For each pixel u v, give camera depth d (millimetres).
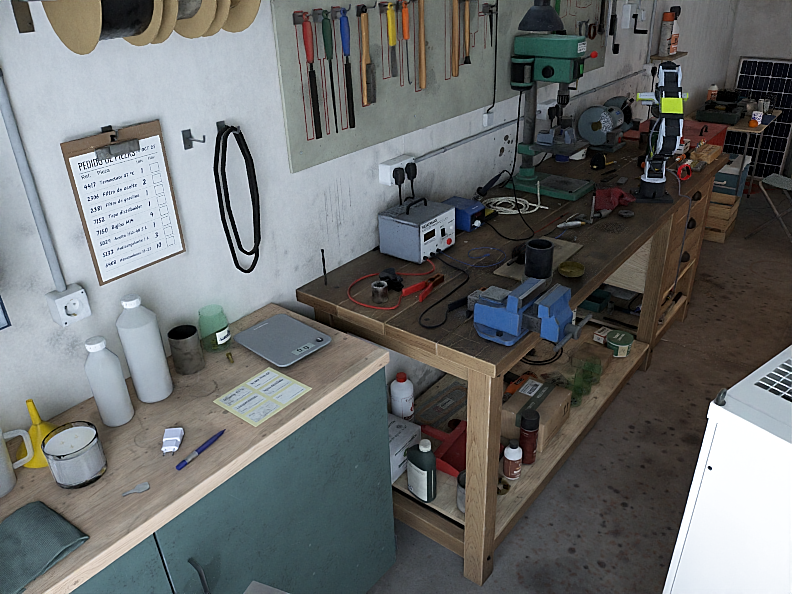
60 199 1295
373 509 1775
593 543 2137
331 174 1907
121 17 1087
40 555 1053
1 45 1131
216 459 1269
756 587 1215
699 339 3228
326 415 1484
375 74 1894
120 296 1465
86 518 1140
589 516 2242
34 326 1323
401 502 2154
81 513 1151
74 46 1124
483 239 2200
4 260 1240
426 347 1653
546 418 2285
